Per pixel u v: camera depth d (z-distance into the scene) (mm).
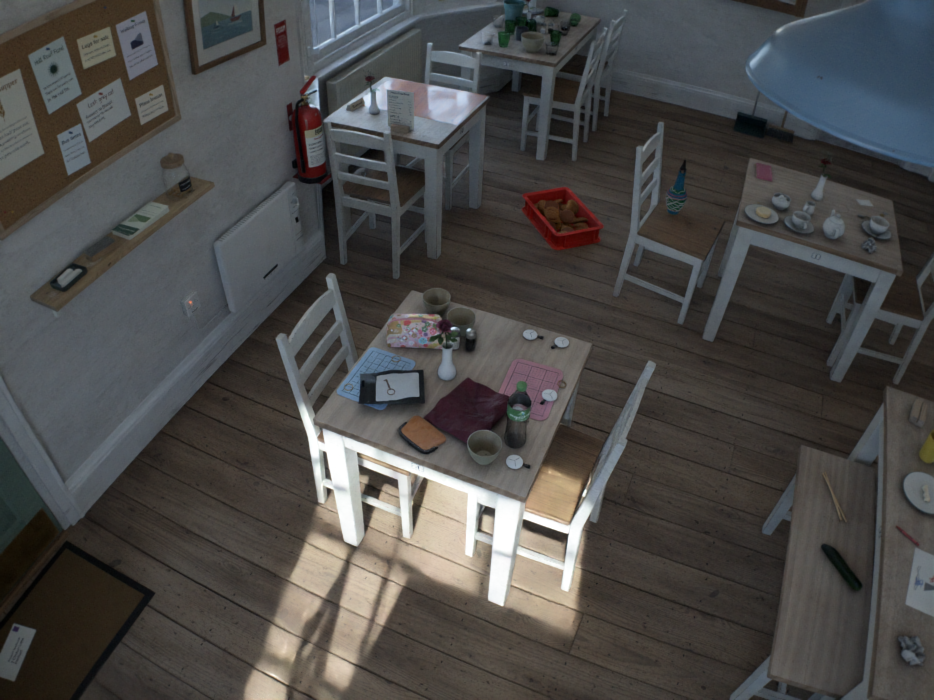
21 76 1827
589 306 3707
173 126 2551
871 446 2350
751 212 3048
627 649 2339
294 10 2983
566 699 2209
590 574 2562
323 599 2468
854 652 1846
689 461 2959
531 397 2200
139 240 2390
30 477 2367
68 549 2546
